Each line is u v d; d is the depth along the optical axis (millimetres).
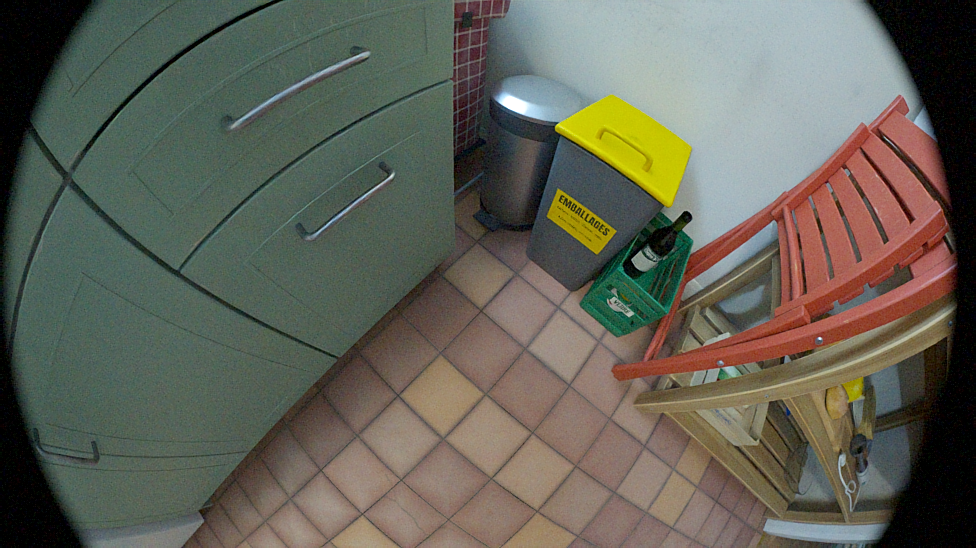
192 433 232
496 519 499
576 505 516
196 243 159
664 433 599
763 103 262
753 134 327
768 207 353
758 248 471
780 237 307
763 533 330
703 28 251
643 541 443
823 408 170
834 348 134
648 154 352
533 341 711
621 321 655
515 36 568
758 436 392
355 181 295
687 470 539
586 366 687
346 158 261
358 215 339
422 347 686
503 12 446
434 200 465
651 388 661
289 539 392
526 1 455
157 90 57
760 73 223
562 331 727
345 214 273
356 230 355
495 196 762
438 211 501
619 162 380
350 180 288
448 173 440
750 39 188
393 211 395
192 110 93
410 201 412
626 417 625
